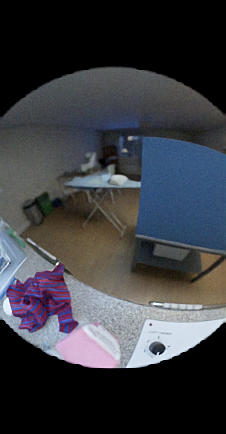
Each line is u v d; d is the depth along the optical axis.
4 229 0.469
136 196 2.713
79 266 1.194
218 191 0.298
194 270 0.788
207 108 0.567
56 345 0.052
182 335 0.102
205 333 0.077
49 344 0.090
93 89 0.669
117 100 1.065
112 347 0.074
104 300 0.221
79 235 1.653
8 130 0.769
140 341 0.117
